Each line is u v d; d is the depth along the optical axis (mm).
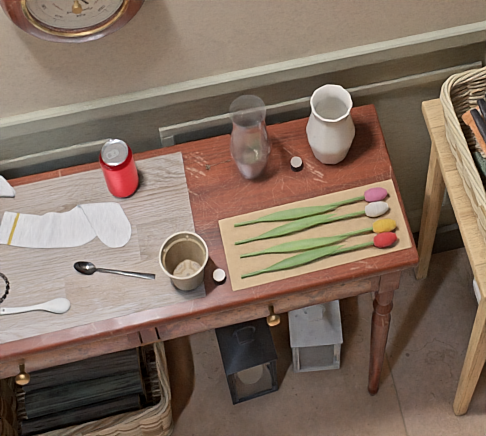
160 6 1944
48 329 2041
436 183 2546
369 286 2212
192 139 2306
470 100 2301
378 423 2766
